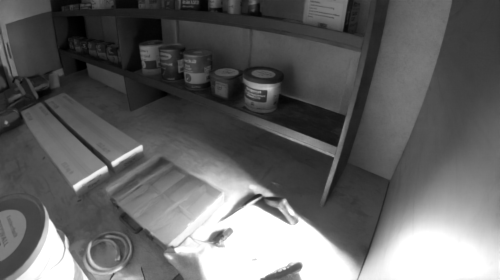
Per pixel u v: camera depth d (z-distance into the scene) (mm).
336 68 1151
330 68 1168
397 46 940
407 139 1087
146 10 1161
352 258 859
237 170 1257
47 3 1933
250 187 1162
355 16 862
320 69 1201
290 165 1307
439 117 560
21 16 1757
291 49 1240
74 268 605
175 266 791
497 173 188
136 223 917
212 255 853
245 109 1190
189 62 1271
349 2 740
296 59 1250
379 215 1033
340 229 974
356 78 754
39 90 1885
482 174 224
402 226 535
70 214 940
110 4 1548
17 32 1786
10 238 435
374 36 737
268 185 1179
